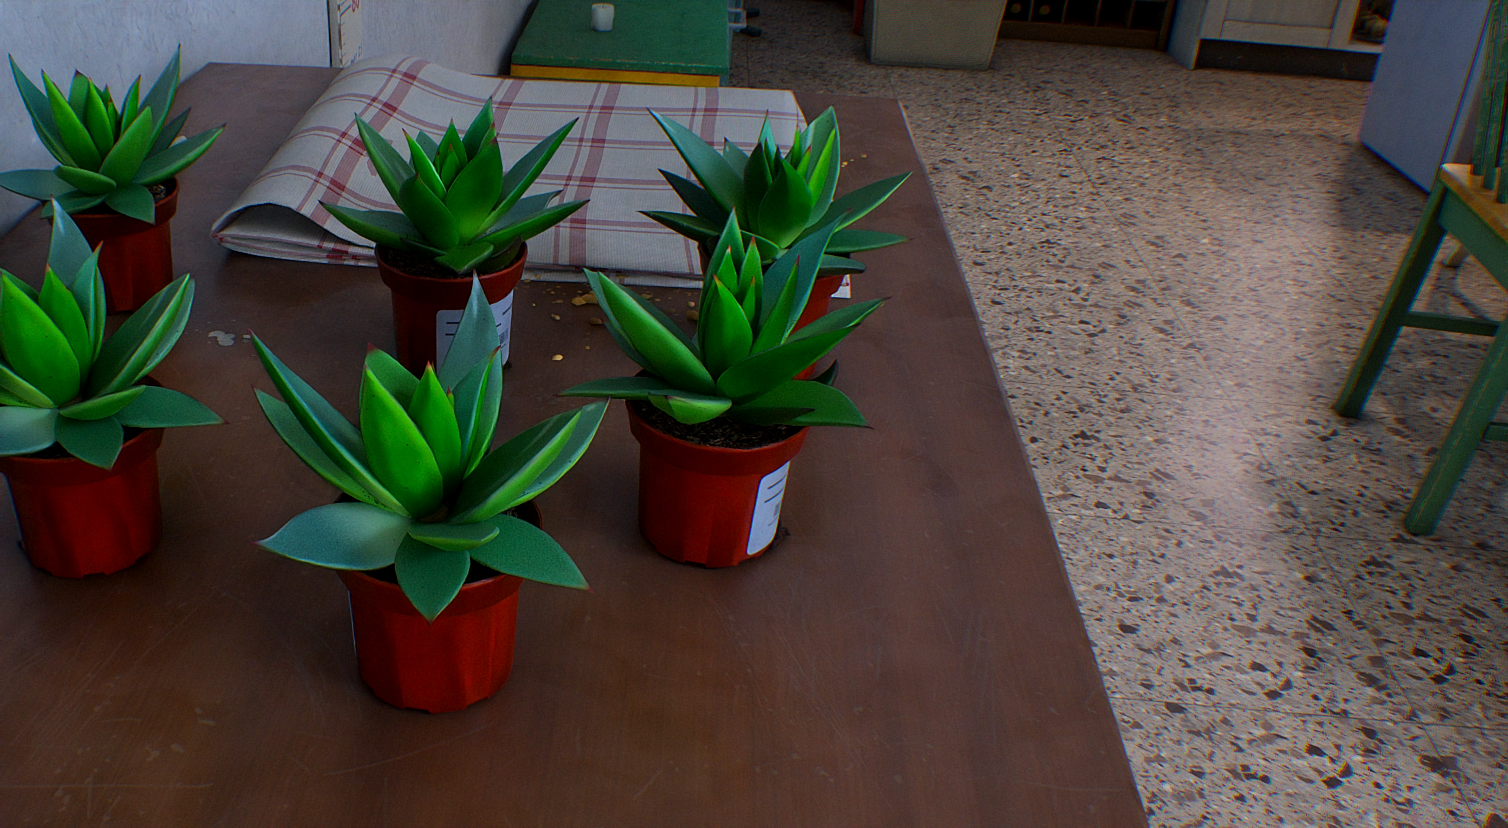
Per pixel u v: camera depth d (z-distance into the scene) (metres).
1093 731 0.369
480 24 2.179
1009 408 0.529
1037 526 0.455
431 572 0.342
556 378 0.544
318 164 0.687
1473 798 1.447
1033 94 3.727
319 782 0.355
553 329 0.581
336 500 0.381
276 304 0.602
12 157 0.698
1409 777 1.480
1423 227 2.014
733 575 0.432
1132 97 3.724
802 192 0.482
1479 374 1.784
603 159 0.747
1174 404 2.228
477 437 0.374
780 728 0.372
